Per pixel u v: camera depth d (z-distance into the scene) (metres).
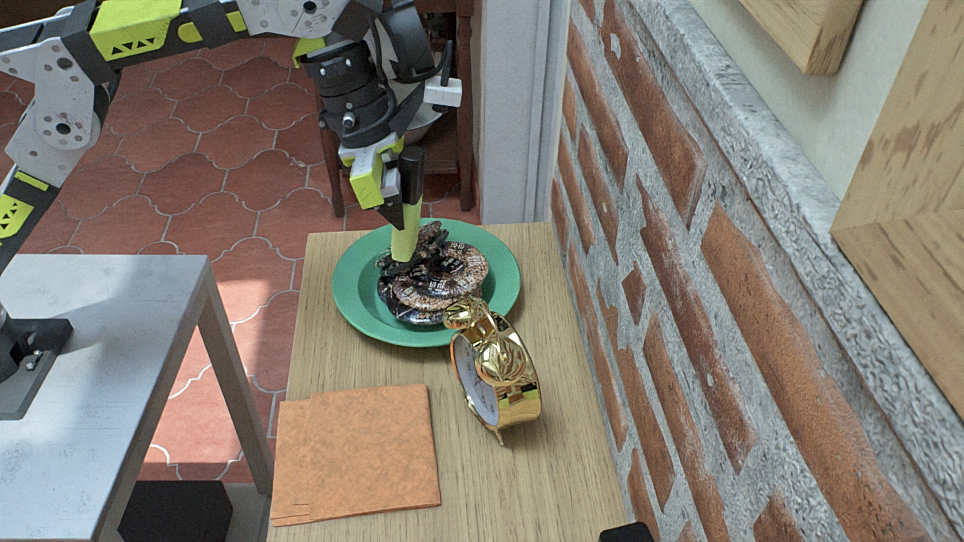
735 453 0.432
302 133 2.722
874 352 0.269
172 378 0.894
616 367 0.703
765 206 0.348
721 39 0.435
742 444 0.421
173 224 2.309
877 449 0.295
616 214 0.670
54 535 0.701
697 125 0.468
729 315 0.430
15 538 0.698
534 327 0.871
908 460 0.277
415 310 0.836
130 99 2.891
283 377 1.855
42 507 0.722
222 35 0.616
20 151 0.652
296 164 2.570
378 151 0.709
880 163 0.258
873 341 0.269
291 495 0.696
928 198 0.240
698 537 0.506
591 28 0.734
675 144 0.504
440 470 0.724
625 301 0.658
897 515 0.281
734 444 0.433
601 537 0.542
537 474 0.722
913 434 0.249
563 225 0.922
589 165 0.764
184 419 1.755
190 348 1.923
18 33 0.625
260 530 1.328
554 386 0.805
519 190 2.181
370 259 0.921
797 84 0.351
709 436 0.476
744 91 0.388
